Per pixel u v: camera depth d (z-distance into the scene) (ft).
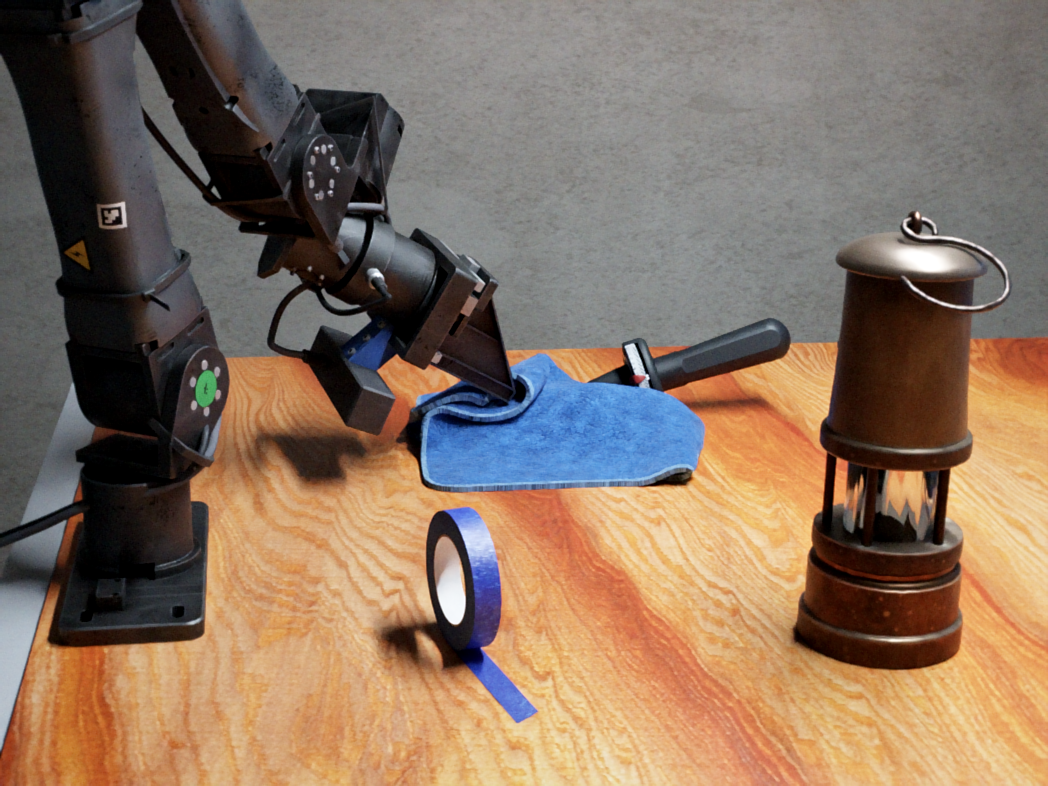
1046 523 3.419
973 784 2.376
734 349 4.075
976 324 6.668
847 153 6.378
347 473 3.649
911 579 2.716
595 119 6.198
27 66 2.626
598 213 6.307
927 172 6.447
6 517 6.325
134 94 2.723
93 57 2.601
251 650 2.769
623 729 2.523
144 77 5.917
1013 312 6.676
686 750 2.462
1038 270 6.638
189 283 2.926
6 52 2.624
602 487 3.590
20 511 6.326
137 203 2.769
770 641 2.840
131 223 2.765
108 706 2.563
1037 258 6.622
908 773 2.405
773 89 6.261
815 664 2.754
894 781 2.382
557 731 2.513
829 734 2.517
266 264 3.447
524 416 3.797
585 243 6.334
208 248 6.132
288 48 5.960
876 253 2.609
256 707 2.571
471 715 2.559
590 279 6.380
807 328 6.568
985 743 2.496
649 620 2.916
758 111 6.278
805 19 6.199
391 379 4.387
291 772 2.378
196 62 2.943
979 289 6.625
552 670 2.717
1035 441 3.961
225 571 3.097
